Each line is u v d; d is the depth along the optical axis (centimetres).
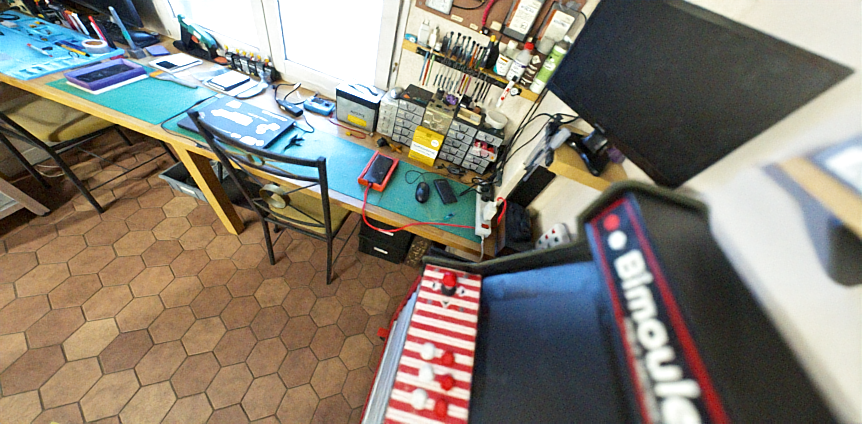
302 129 110.0
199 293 121.9
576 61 66.5
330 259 125.0
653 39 51.6
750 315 23.1
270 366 112.3
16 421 82.5
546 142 73.2
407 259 157.2
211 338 112.3
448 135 116.4
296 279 139.3
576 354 36.2
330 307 135.4
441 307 53.5
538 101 100.9
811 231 33.9
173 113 96.1
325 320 130.7
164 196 146.3
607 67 60.2
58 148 106.2
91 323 103.4
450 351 47.4
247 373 108.4
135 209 137.1
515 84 98.7
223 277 129.2
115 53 107.1
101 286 112.0
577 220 40.2
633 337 25.7
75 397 89.7
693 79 47.3
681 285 23.7
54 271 110.2
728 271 26.6
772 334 22.1
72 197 131.3
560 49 86.3
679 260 26.0
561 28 86.8
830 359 28.8
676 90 49.8
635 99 56.2
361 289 146.3
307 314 130.2
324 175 73.0
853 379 27.0
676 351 21.6
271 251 131.4
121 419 89.8
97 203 127.2
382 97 116.0
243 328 118.2
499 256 96.6
